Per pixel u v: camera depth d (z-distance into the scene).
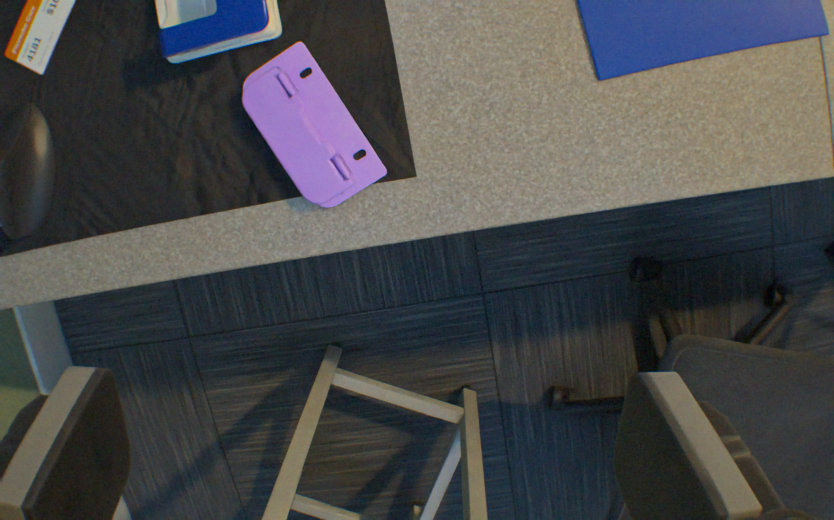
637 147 0.576
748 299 1.379
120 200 0.598
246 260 0.611
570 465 1.490
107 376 0.105
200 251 0.610
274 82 0.555
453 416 1.317
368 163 0.582
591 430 1.466
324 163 0.572
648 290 1.304
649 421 0.105
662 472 0.098
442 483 1.358
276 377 1.451
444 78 0.565
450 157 0.583
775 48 0.546
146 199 0.598
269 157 0.585
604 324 1.401
